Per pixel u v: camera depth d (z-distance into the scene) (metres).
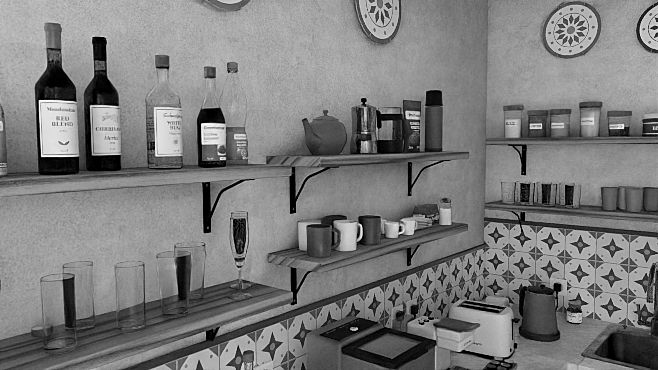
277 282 1.795
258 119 1.698
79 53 1.257
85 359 1.058
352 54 2.054
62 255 1.247
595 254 2.678
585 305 2.723
